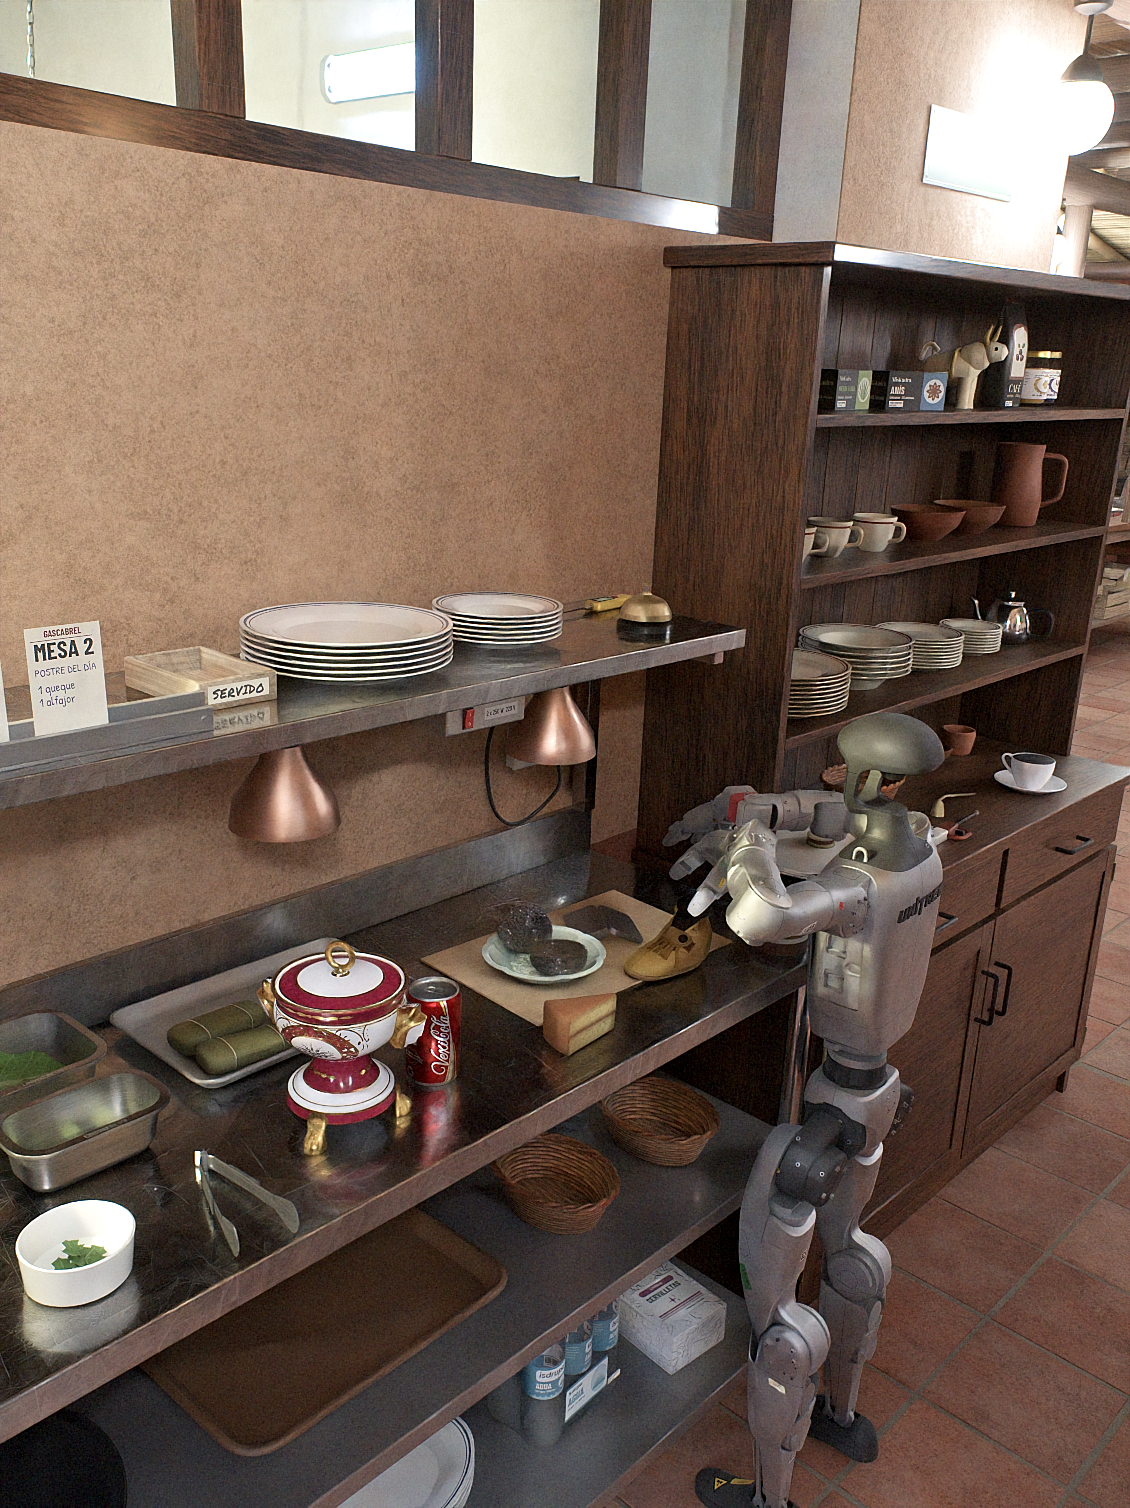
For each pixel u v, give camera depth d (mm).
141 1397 1585
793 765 2839
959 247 2850
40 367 1471
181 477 1627
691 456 2235
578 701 2249
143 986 1742
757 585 2194
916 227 2708
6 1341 1174
